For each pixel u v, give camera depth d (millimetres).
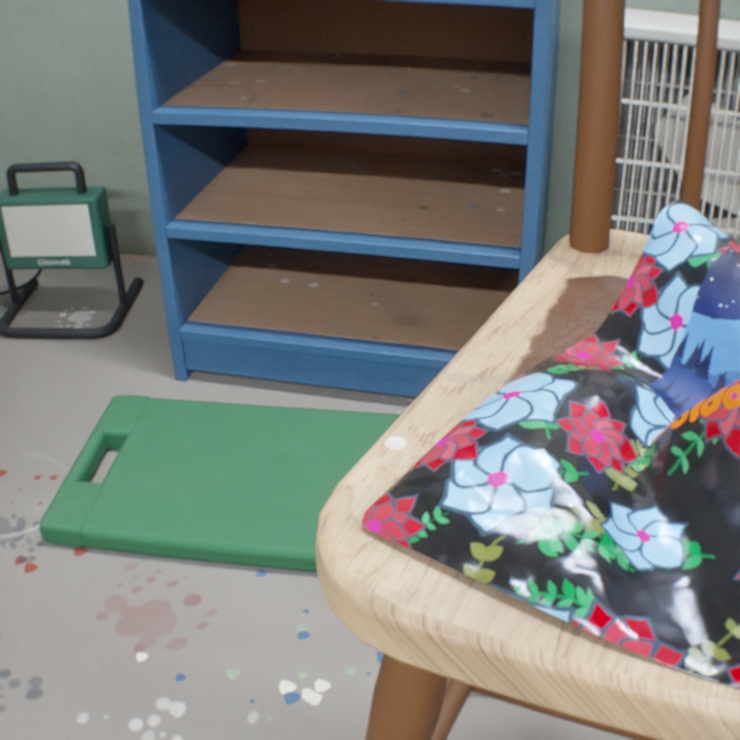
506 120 1069
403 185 1319
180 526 1039
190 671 903
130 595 992
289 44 1367
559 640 331
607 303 544
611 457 405
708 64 530
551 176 1449
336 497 403
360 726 846
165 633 946
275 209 1253
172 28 1145
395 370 1258
